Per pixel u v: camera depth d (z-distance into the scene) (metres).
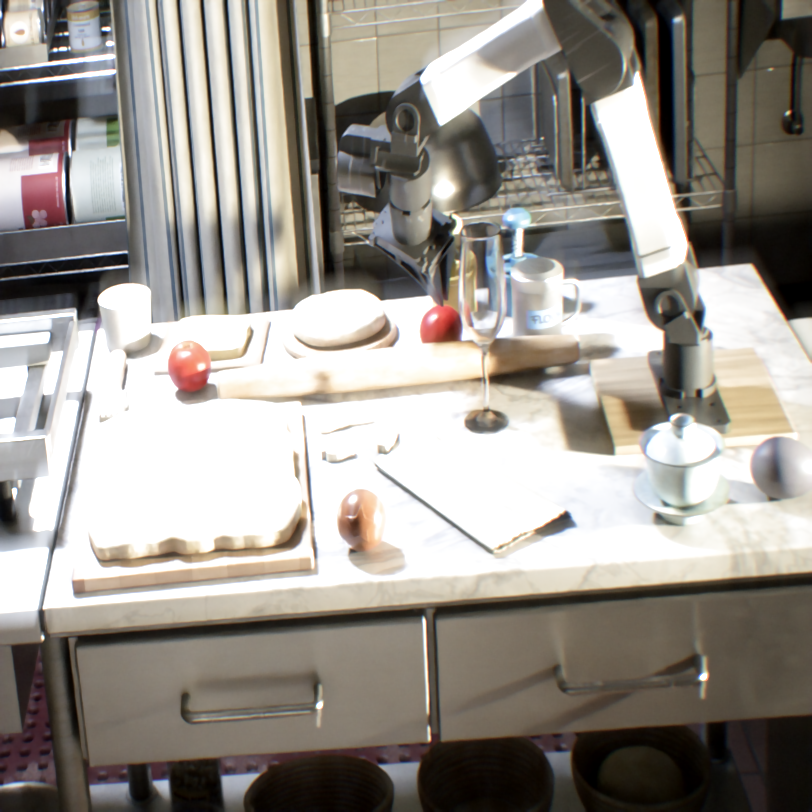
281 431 2.187
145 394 2.426
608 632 1.962
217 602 1.976
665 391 2.179
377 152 2.231
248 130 3.576
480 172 3.917
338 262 3.911
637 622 1.955
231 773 3.264
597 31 2.043
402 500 2.093
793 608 1.935
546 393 2.273
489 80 2.136
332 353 2.427
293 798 2.723
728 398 2.173
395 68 4.253
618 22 2.094
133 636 2.022
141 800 2.811
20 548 2.116
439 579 1.946
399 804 2.727
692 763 2.636
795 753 2.509
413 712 2.014
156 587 2.001
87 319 4.096
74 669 2.044
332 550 2.018
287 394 2.343
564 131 3.830
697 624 1.950
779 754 2.603
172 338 2.560
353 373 2.322
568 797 2.689
